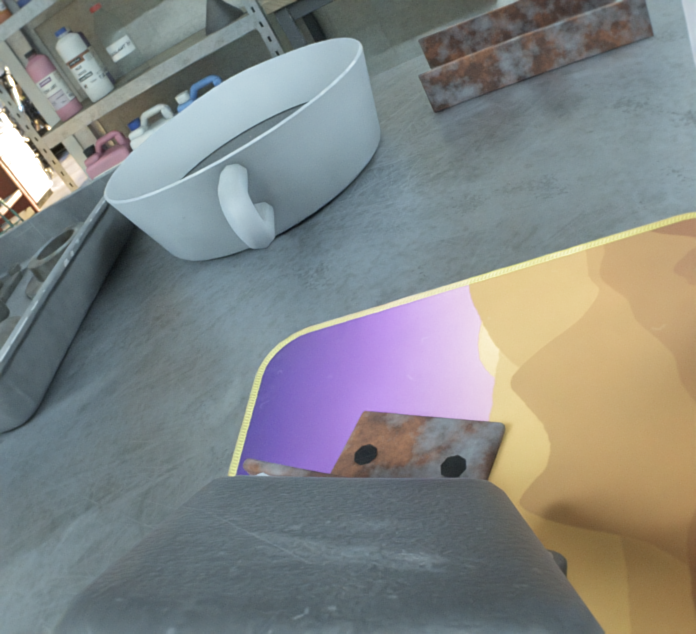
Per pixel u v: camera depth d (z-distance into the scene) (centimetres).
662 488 14.9
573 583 14.2
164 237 39.0
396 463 19.4
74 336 41.4
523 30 45.2
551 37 36.9
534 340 21.1
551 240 25.4
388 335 25.1
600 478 16.0
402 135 41.1
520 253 25.8
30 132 188.7
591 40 36.6
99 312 42.9
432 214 31.5
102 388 34.2
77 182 558.5
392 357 24.0
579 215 25.8
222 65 214.1
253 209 30.8
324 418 23.2
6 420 34.7
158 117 226.8
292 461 22.3
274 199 35.9
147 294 41.1
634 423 16.8
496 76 39.2
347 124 36.5
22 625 22.4
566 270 23.0
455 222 29.9
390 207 34.1
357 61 36.7
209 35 173.4
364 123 38.3
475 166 33.2
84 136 231.3
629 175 26.2
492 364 21.2
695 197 23.0
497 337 22.1
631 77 32.9
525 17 44.4
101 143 201.1
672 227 21.8
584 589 14.0
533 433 18.3
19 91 969.6
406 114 43.8
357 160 38.3
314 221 37.3
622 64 34.6
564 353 20.0
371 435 20.8
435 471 18.4
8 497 30.3
